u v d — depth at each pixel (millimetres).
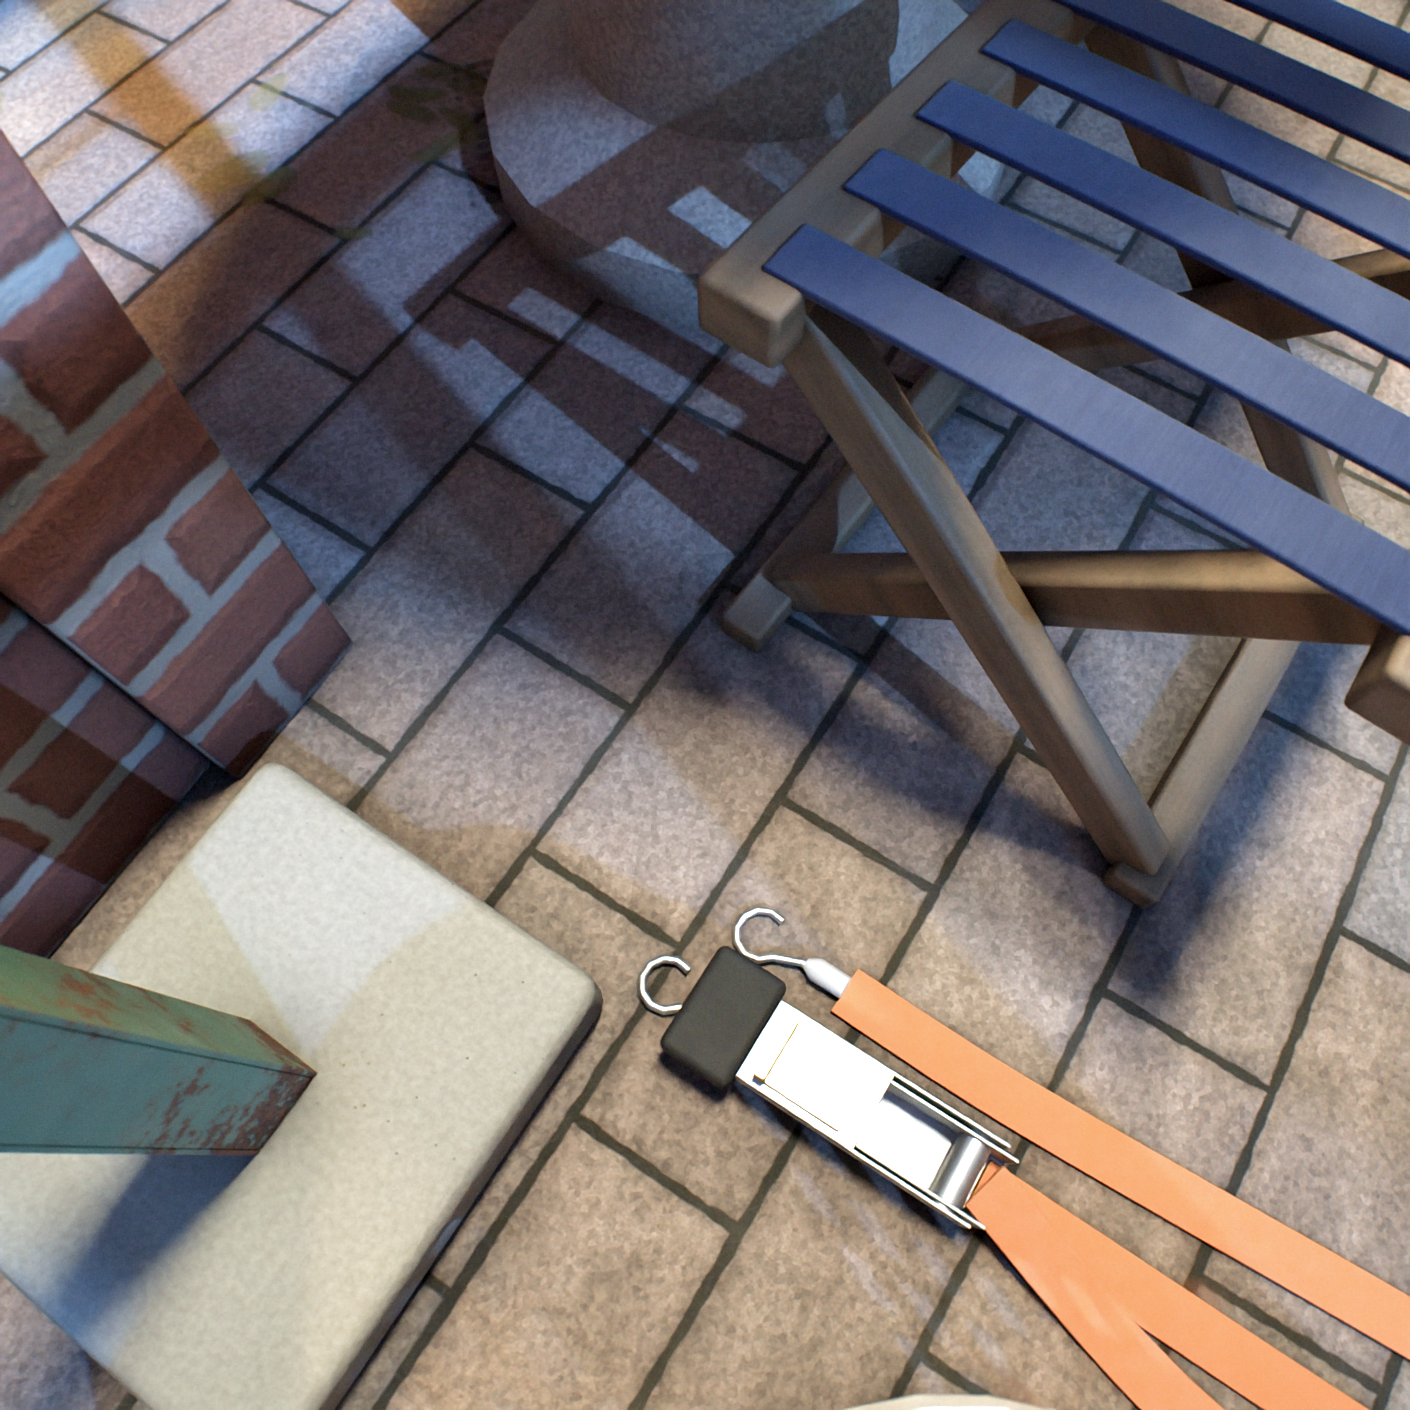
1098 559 443
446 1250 497
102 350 377
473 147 815
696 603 644
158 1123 368
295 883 516
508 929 510
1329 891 569
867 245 391
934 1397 275
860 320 359
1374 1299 482
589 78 697
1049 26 430
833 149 397
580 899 569
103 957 503
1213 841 581
